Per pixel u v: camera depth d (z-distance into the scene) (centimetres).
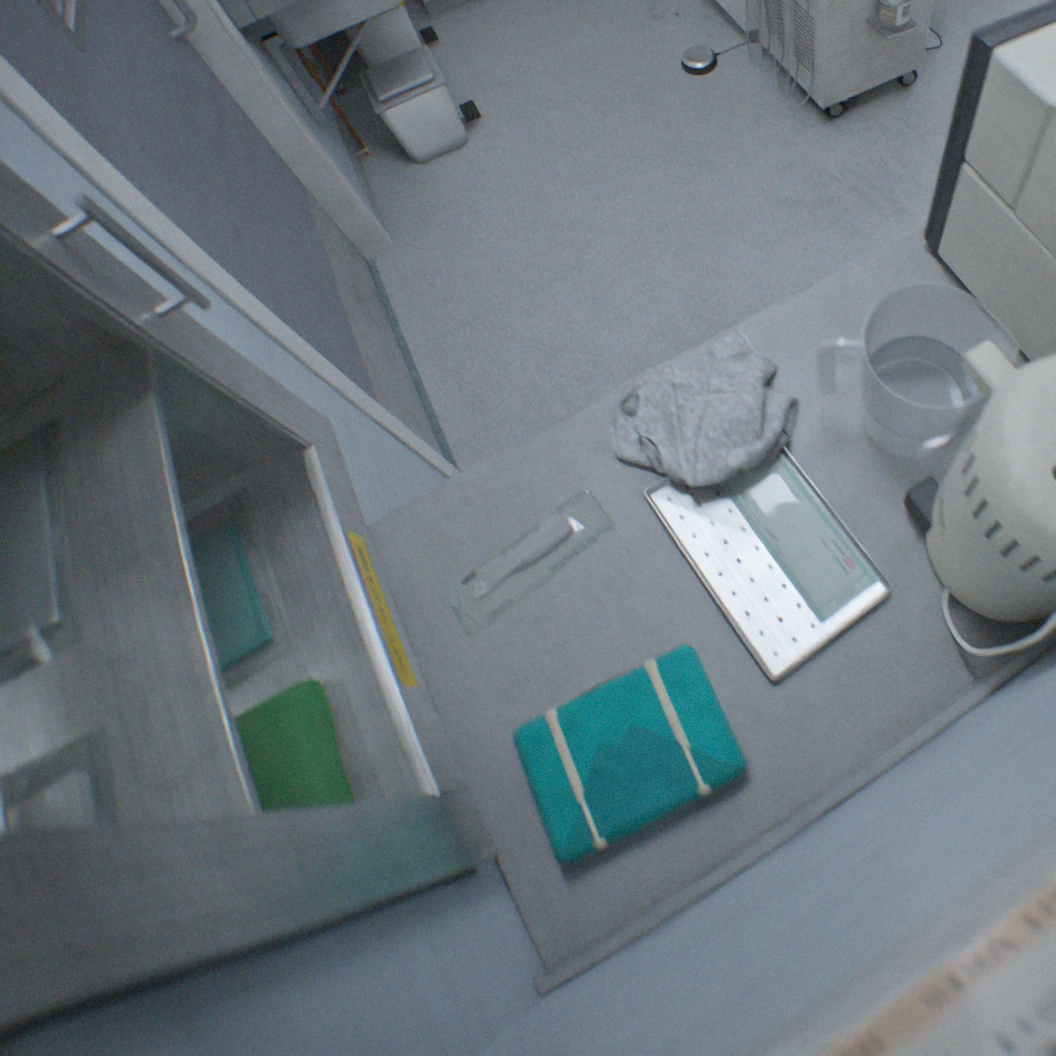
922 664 85.5
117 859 30.1
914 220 229.0
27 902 24.3
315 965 41.9
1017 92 76.7
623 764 76.5
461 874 67.3
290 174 178.0
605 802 74.7
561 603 88.3
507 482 95.3
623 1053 32.6
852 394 101.7
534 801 78.1
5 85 53.4
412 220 228.2
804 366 103.6
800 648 86.0
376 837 53.2
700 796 76.3
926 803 48.3
